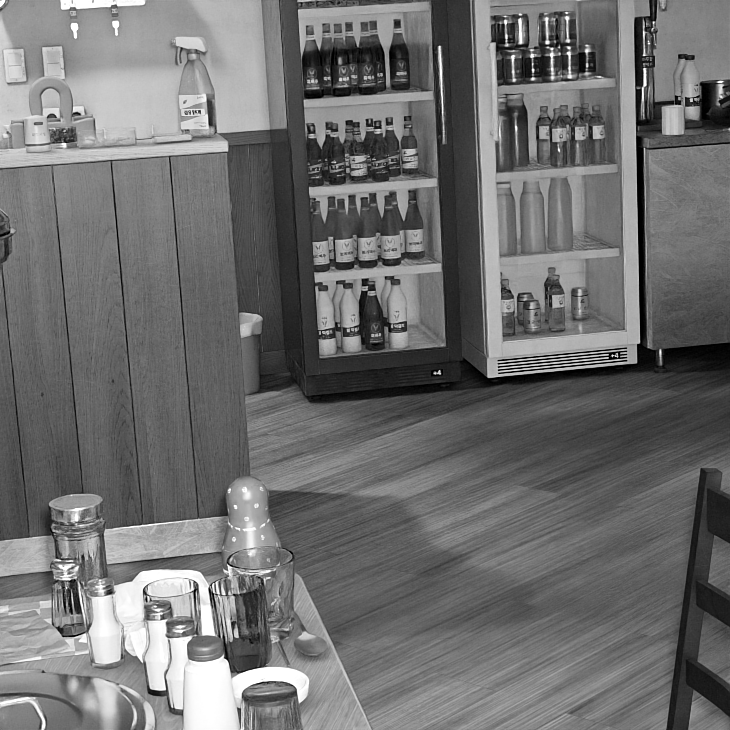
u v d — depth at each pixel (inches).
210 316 178.56
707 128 250.57
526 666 149.82
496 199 243.07
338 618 163.40
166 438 180.39
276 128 248.62
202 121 178.63
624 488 198.33
